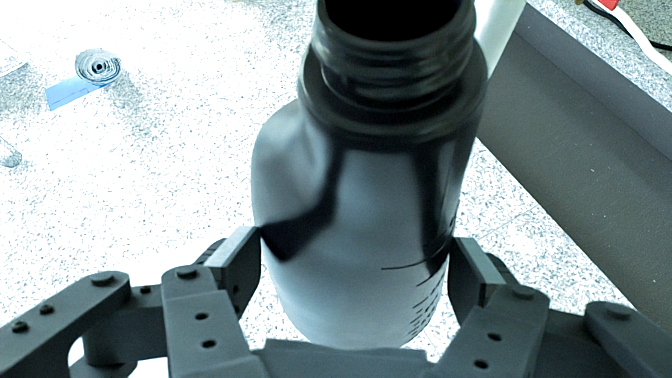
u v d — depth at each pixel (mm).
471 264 118
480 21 110
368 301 135
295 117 127
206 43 726
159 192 582
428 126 69
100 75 683
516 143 674
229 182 578
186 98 666
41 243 562
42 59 755
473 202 523
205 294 85
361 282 123
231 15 757
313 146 85
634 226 586
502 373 64
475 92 72
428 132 69
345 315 147
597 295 452
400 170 76
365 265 114
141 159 615
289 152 116
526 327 76
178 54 720
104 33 689
